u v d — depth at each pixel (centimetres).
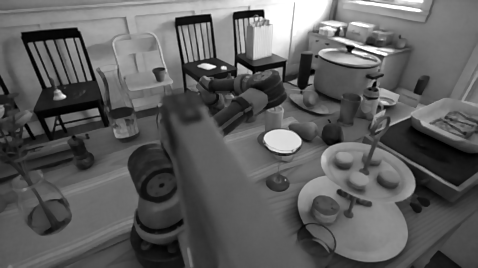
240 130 101.4
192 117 18.4
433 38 248.2
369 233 62.5
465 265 128.9
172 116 19.0
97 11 208.4
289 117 109.4
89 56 222.1
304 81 122.2
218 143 16.1
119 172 81.1
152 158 46.6
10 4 182.4
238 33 282.8
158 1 225.5
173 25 244.4
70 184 77.0
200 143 16.1
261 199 12.3
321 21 334.3
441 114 97.8
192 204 25.5
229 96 113.4
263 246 10.3
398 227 63.1
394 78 277.9
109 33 221.2
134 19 224.6
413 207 68.2
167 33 245.2
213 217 11.6
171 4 233.5
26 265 56.4
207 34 257.2
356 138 96.8
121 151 90.3
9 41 191.4
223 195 12.6
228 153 15.2
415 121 87.8
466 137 83.8
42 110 176.1
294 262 9.7
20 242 61.0
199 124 18.0
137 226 53.0
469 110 95.5
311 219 65.9
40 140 223.7
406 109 115.6
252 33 252.6
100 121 250.1
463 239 126.2
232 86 70.8
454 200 68.8
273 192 74.3
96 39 218.6
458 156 77.8
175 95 21.5
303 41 335.6
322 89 124.9
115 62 234.8
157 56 251.1
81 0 201.2
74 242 61.0
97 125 244.0
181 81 276.7
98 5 205.4
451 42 236.7
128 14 220.4
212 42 262.7
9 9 183.4
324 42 308.9
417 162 75.6
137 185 44.6
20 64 201.2
